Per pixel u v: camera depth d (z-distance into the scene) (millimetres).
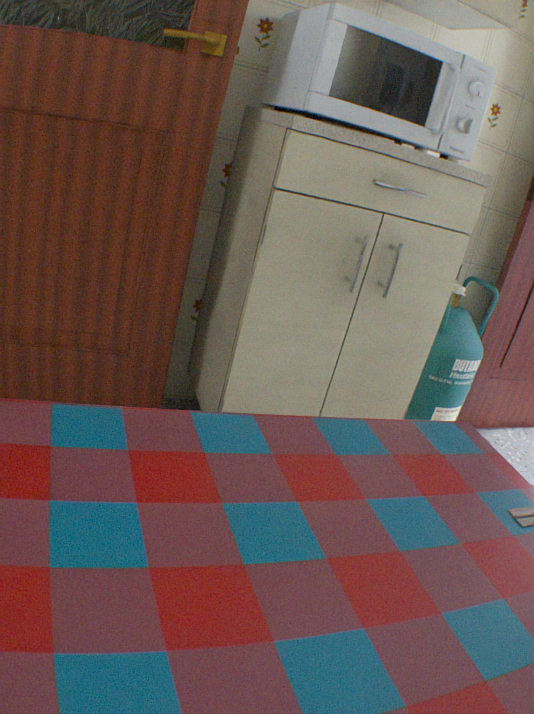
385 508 214
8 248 1230
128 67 1117
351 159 1161
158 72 1140
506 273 1748
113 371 1448
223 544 175
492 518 223
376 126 1150
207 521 183
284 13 1296
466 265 1845
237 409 1374
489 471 259
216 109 1214
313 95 1079
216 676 129
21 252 1244
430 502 224
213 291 1503
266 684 130
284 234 1198
